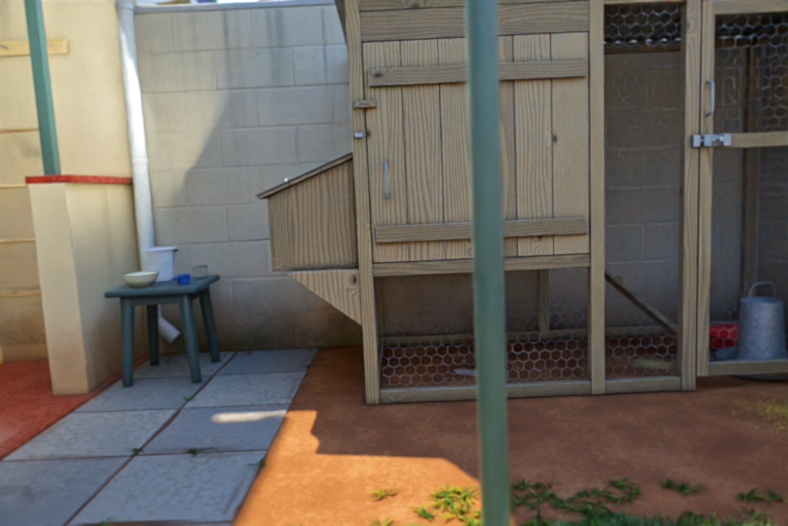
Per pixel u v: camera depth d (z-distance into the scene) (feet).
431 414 7.608
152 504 5.650
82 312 8.936
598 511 5.153
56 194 8.652
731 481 5.610
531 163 7.638
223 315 11.077
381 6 7.404
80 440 7.256
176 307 11.052
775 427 6.751
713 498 5.329
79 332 8.900
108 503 5.707
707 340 7.908
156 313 10.235
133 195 10.794
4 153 10.701
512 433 6.915
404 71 7.447
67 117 10.626
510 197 7.693
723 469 5.845
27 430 7.657
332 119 10.638
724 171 10.761
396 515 5.289
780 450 6.188
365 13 7.413
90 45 10.477
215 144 10.692
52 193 8.650
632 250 10.931
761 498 5.293
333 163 7.719
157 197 10.799
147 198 10.509
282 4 10.397
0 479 6.313
